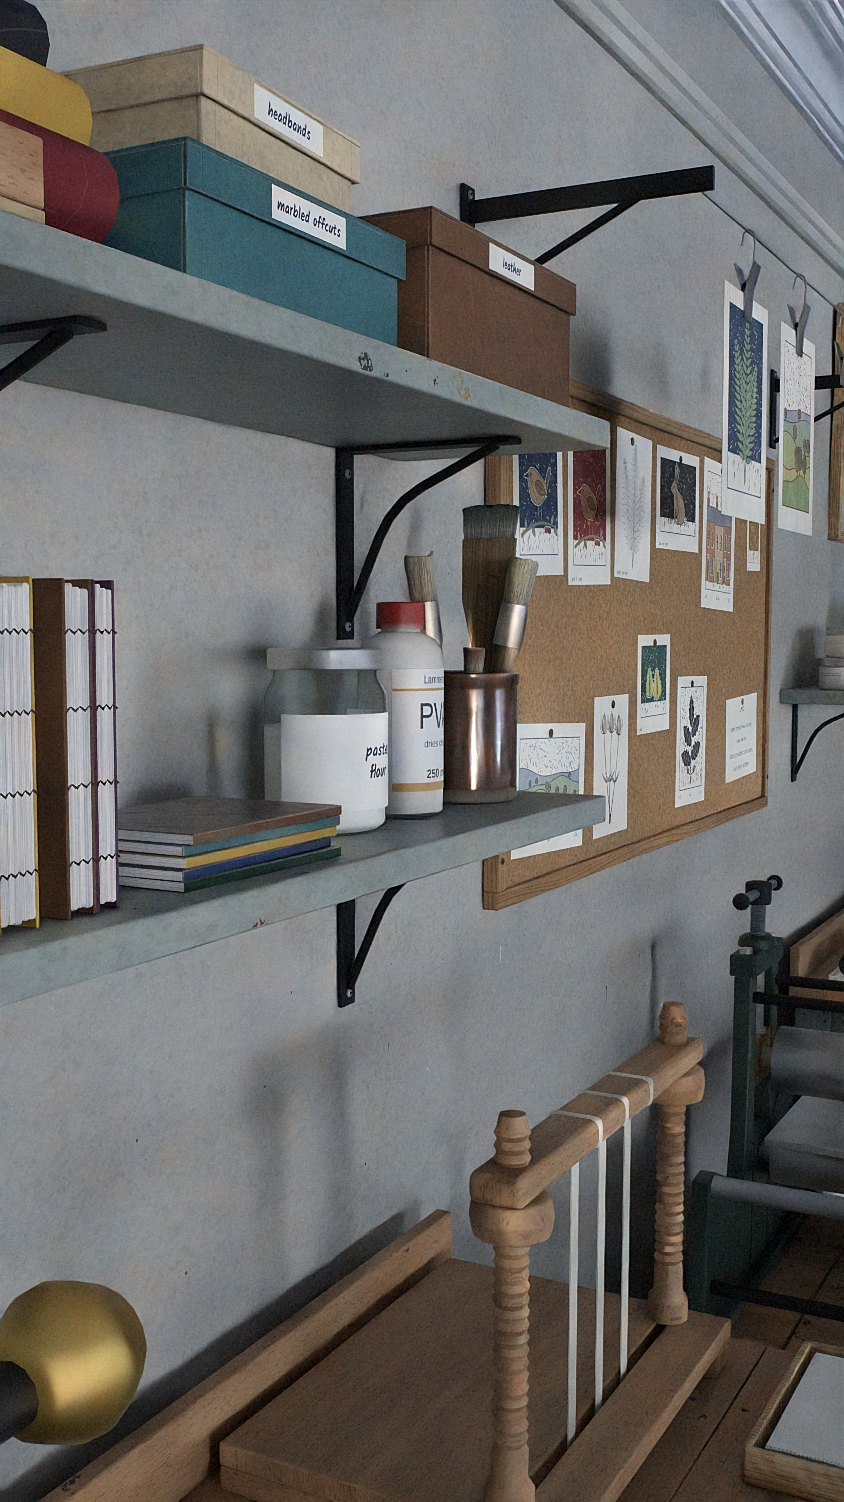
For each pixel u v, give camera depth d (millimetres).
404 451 1171
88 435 922
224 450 1049
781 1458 982
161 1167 1018
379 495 1245
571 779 1613
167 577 998
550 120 1523
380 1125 1292
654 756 1854
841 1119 1814
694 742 1994
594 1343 1126
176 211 721
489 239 1006
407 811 1060
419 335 948
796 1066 1765
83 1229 949
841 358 1765
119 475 950
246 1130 1109
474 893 1439
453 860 969
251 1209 1119
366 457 1223
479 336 1007
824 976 2487
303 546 1145
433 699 1063
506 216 1339
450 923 1396
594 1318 1168
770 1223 1891
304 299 814
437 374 921
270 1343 1071
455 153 1340
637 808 1806
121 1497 920
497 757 1147
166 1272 1028
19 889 651
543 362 1103
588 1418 1036
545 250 1525
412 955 1331
